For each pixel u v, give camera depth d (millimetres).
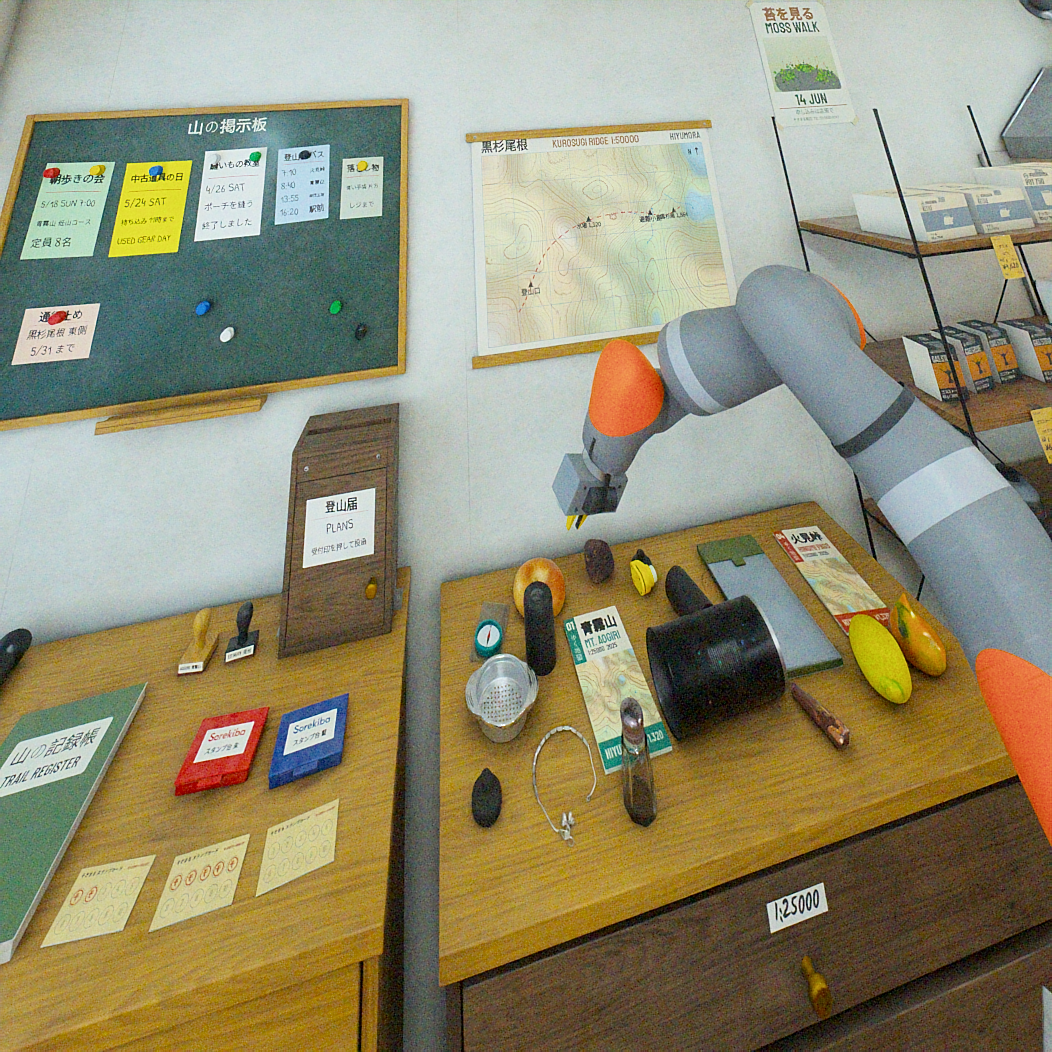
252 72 1178
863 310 1232
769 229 1261
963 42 1567
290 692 715
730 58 1407
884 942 558
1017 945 581
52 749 651
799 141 1357
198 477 922
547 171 1211
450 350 1056
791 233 1267
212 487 920
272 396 980
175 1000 462
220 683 733
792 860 571
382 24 1270
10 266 969
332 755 628
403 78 1233
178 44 1171
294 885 527
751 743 653
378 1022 500
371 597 786
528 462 1014
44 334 942
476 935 509
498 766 644
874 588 857
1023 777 357
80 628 834
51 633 826
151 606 856
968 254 1329
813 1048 524
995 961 571
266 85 1173
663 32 1399
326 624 784
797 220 1243
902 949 558
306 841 559
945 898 578
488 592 893
